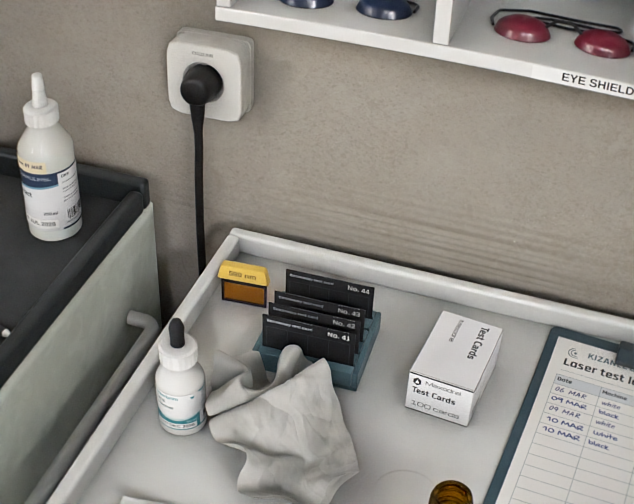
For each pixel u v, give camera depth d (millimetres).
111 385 980
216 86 979
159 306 1149
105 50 1052
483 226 1024
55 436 956
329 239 1099
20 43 1084
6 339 860
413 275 1015
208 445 855
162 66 1041
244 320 985
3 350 848
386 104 981
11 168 1092
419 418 888
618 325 964
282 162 1061
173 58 986
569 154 945
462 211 1022
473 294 1001
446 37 719
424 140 990
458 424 882
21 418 881
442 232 1045
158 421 875
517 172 975
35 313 888
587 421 883
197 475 828
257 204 1104
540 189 977
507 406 902
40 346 895
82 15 1036
